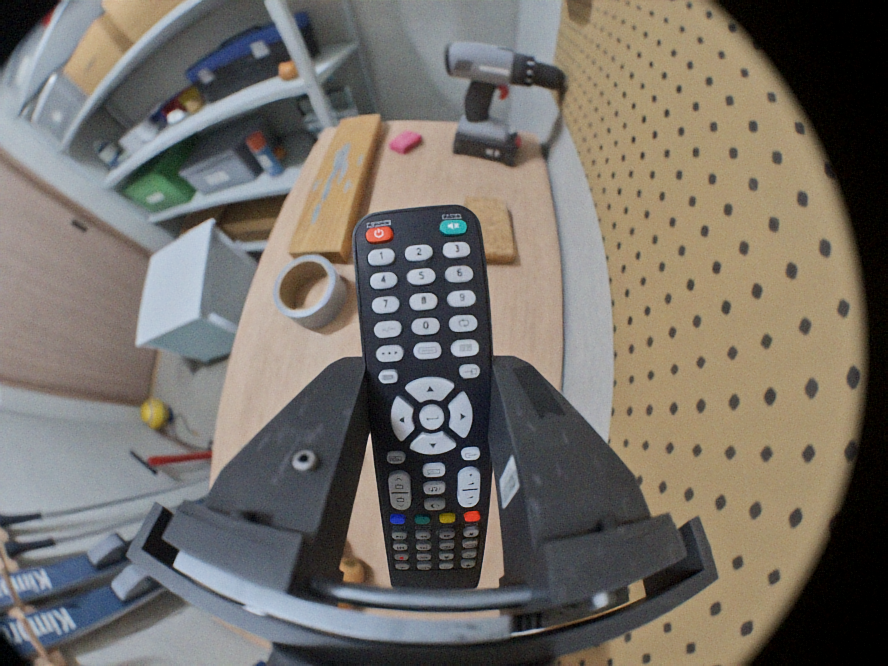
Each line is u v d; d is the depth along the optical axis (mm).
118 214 925
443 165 421
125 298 1211
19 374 490
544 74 206
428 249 90
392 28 466
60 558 158
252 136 702
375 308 95
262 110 844
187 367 1446
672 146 80
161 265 1007
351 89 750
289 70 416
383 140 464
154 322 924
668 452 99
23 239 404
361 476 329
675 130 70
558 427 66
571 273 323
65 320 793
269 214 1173
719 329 71
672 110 63
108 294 1075
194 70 388
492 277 358
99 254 945
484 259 90
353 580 260
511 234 338
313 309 337
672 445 97
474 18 376
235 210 1243
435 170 420
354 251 96
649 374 135
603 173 188
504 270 357
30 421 477
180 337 1019
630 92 98
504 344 335
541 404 74
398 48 548
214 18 316
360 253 95
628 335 167
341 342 374
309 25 394
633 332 160
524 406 75
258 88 492
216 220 1260
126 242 1070
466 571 104
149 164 798
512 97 626
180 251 992
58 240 638
